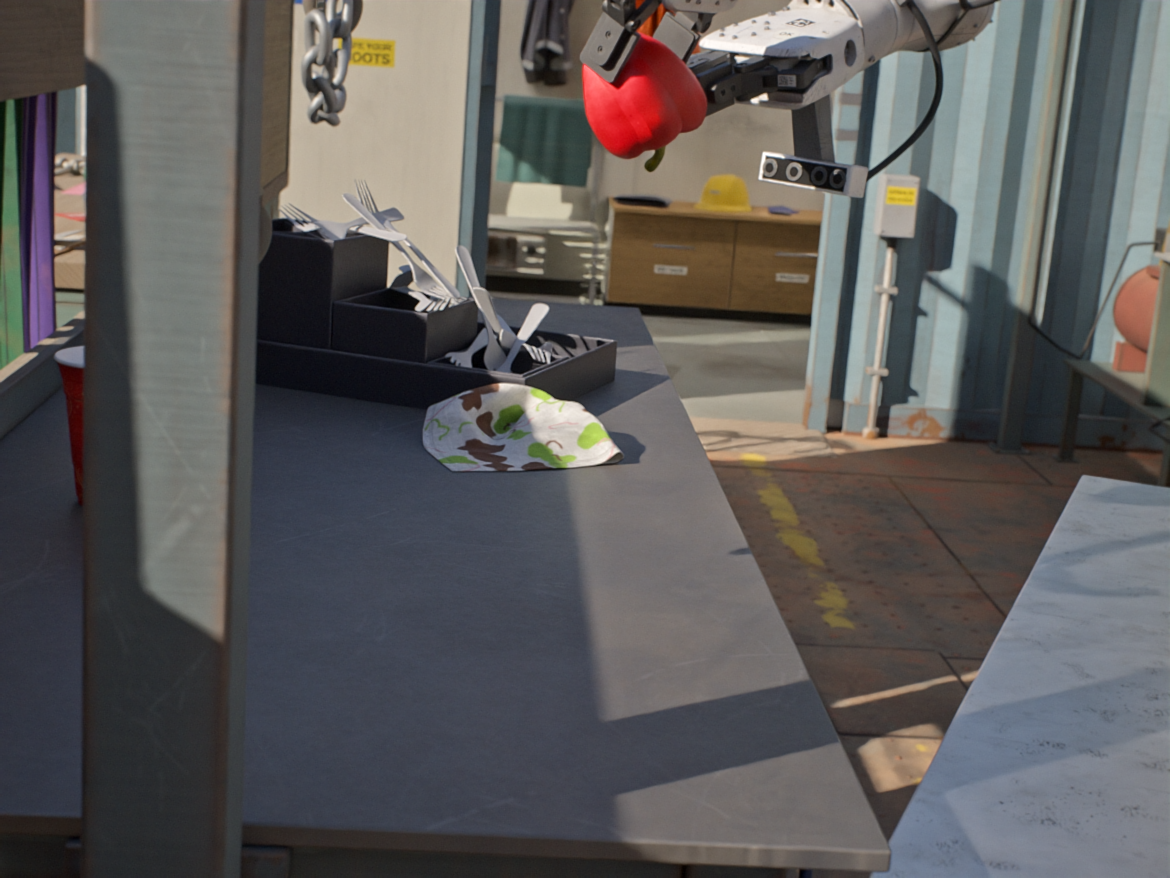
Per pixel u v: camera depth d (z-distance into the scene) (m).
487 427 1.617
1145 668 1.270
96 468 0.718
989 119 5.353
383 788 0.876
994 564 4.292
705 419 5.581
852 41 1.417
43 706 0.944
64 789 0.849
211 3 0.677
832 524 4.535
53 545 1.213
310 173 5.053
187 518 0.725
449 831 0.837
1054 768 1.081
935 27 1.524
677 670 1.065
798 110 1.472
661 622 1.148
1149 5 5.330
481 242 5.353
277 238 1.727
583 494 1.442
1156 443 5.619
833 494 4.832
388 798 0.865
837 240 5.404
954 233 5.454
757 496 4.753
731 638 1.128
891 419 5.558
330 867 0.891
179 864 0.762
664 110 1.275
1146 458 5.545
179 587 0.732
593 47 1.253
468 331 1.785
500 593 1.182
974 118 5.365
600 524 1.360
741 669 1.075
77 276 2.501
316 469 1.458
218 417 0.716
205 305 0.705
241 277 0.708
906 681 3.450
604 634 1.118
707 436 5.370
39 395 1.596
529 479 1.476
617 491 1.459
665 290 7.416
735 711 1.008
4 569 1.156
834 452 5.316
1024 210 5.461
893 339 5.507
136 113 0.686
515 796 0.878
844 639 3.680
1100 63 5.329
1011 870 0.943
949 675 3.500
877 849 0.850
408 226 5.176
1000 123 5.357
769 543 4.329
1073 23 5.184
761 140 7.683
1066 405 5.403
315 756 0.907
